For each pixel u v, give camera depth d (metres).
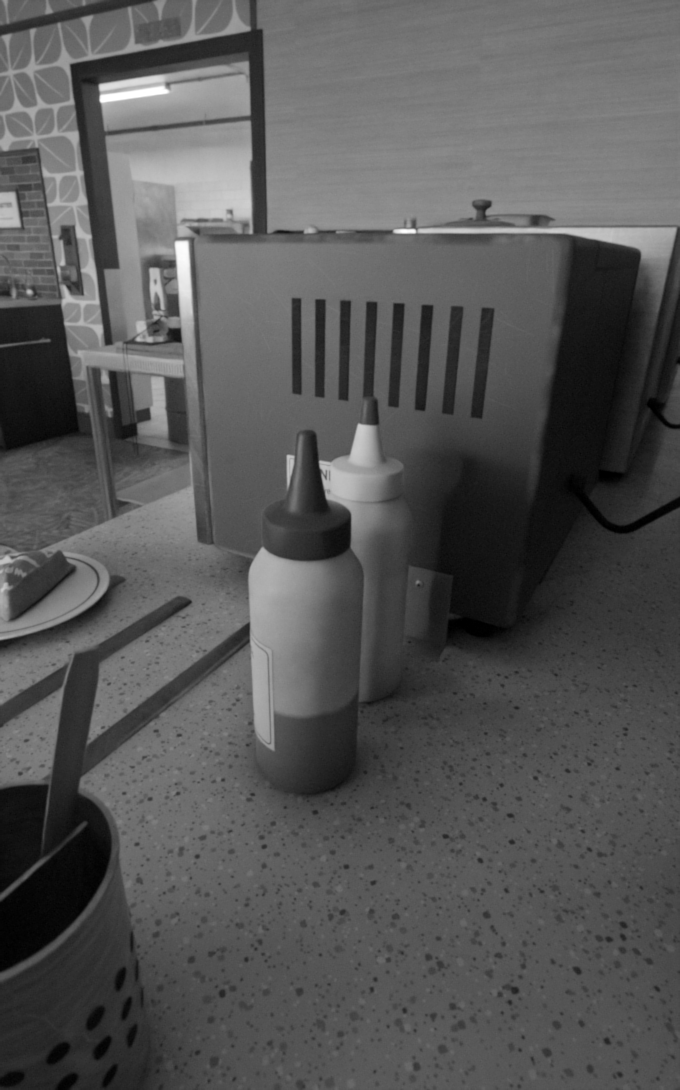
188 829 0.335
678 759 0.386
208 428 0.535
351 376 0.451
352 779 0.369
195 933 0.283
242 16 3.011
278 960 0.273
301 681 0.322
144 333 2.321
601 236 0.765
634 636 0.513
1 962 0.202
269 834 0.333
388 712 0.424
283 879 0.309
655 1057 0.241
